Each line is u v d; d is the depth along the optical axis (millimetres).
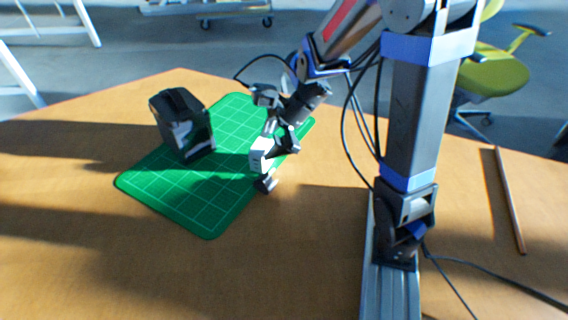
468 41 284
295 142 571
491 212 590
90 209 606
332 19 406
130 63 2942
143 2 4279
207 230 565
